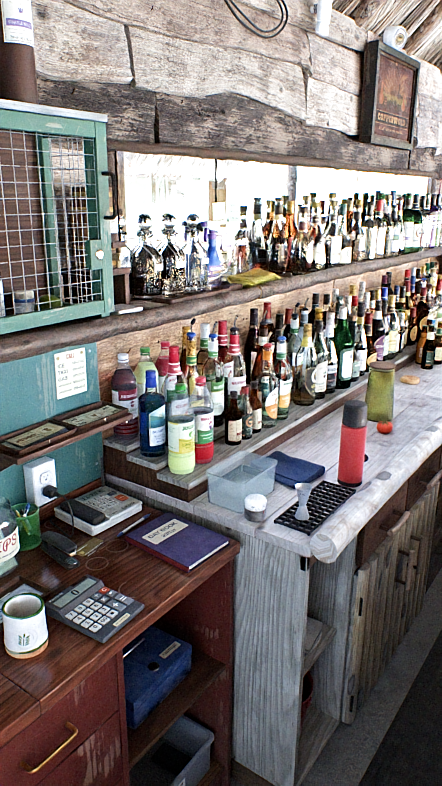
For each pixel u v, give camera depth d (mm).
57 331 1393
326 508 1713
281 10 2222
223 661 1772
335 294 2980
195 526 1680
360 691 2077
